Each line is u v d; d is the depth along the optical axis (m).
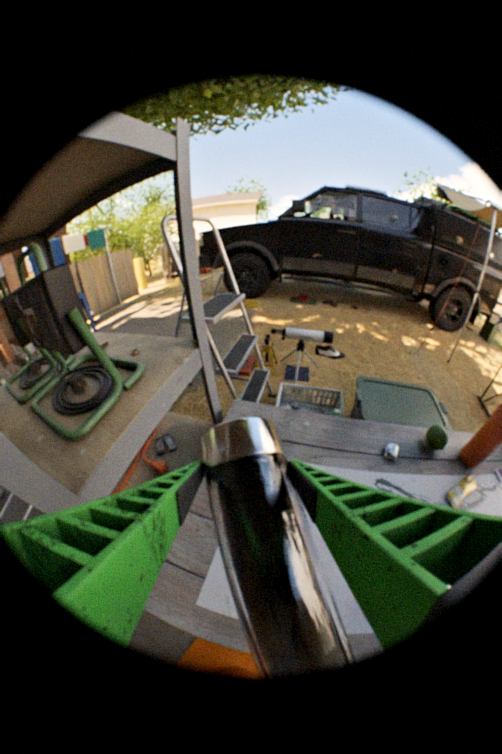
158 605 0.172
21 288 0.153
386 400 0.968
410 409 0.904
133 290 3.990
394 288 2.937
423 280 2.275
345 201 2.605
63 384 0.299
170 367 0.349
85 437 0.217
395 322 2.672
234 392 0.917
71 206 0.260
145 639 0.285
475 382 1.498
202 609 0.179
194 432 0.593
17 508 0.542
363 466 0.388
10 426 0.205
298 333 1.433
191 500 0.077
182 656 0.258
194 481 0.086
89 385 0.309
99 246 2.531
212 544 0.274
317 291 3.848
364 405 0.937
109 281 3.265
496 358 1.948
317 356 1.842
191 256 0.306
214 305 0.864
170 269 4.863
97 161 0.141
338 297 3.551
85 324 0.199
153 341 0.436
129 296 3.920
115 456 0.215
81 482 0.165
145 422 0.274
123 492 0.052
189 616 0.166
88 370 0.338
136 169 0.216
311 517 0.066
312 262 2.678
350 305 3.185
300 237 2.488
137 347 0.417
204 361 0.433
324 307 3.011
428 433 0.396
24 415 0.233
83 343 0.213
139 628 0.320
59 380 0.312
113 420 0.246
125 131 0.092
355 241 2.297
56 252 1.798
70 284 0.172
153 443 0.552
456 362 1.809
